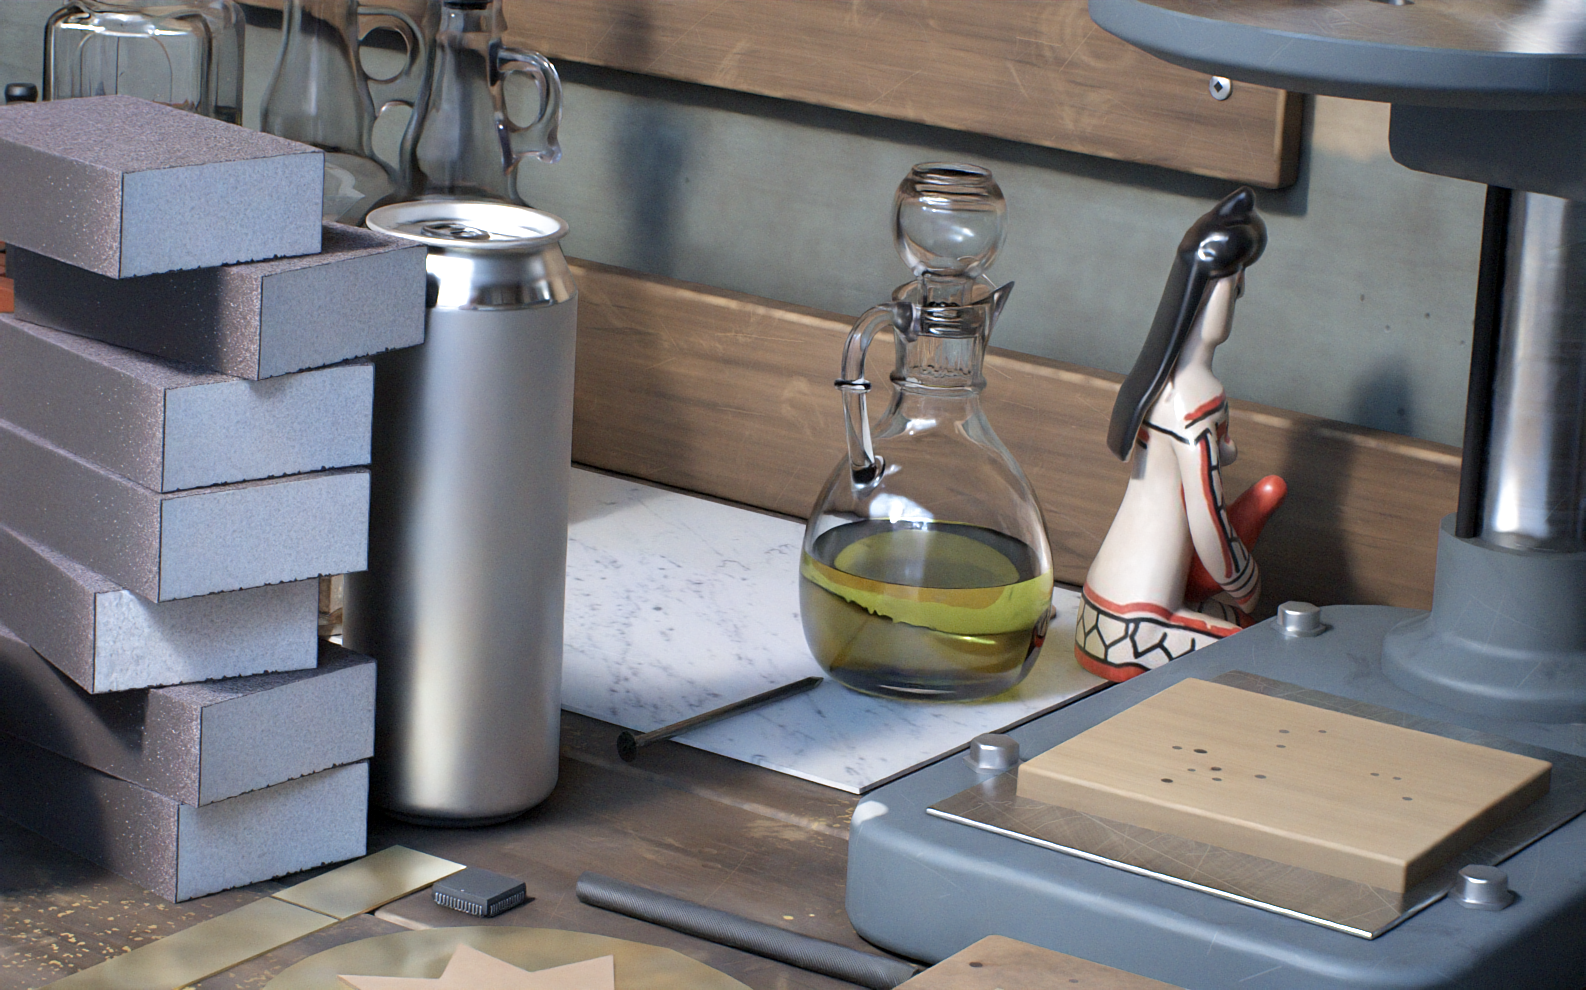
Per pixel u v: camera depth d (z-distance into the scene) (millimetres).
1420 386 1442
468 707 1202
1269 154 1441
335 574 1151
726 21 1564
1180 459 1366
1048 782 1157
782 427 1569
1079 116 1482
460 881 1160
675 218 1614
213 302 1123
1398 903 1097
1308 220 1457
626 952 1128
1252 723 1211
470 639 1197
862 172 1561
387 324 1158
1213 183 1476
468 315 1175
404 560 1194
